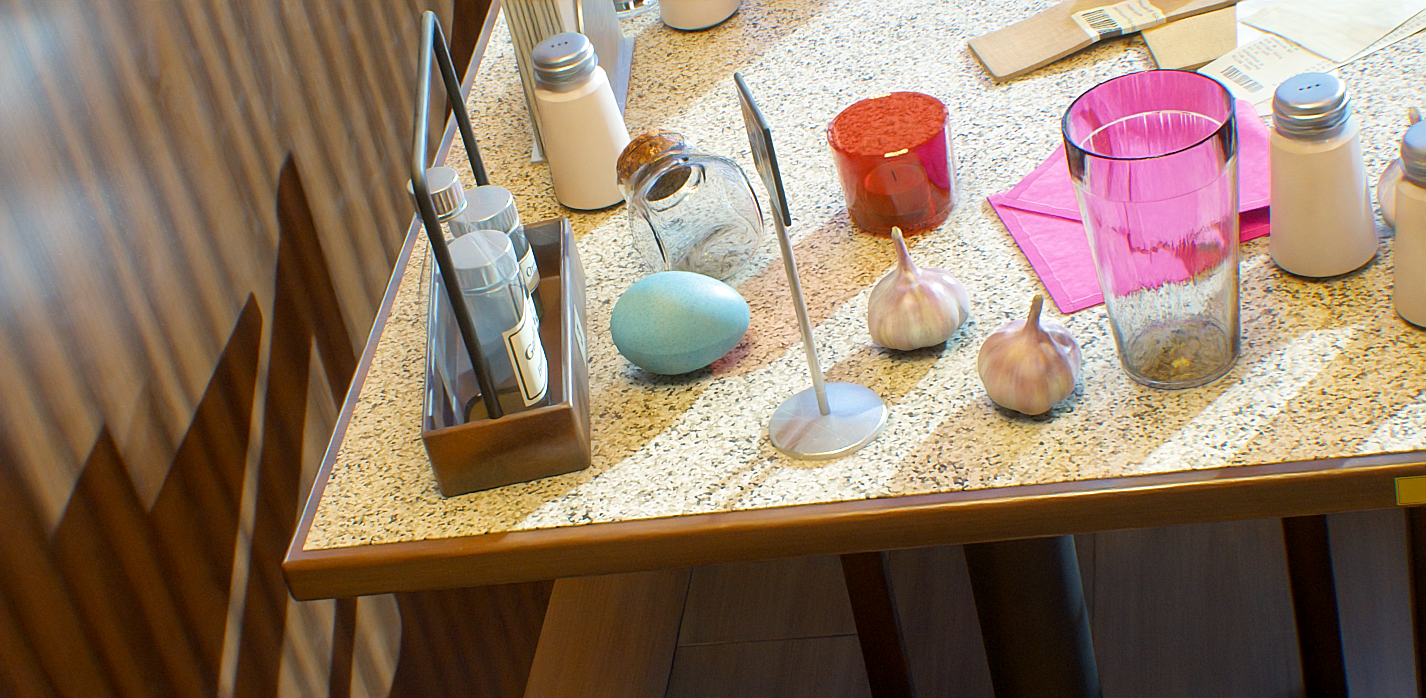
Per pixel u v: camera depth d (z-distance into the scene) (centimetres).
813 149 168.5
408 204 226.6
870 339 150.3
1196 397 139.8
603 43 176.8
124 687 167.6
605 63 176.5
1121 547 243.9
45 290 162.3
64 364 163.8
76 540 163.2
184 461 178.9
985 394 143.9
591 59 163.6
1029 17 175.0
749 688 239.1
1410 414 135.0
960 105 169.0
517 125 179.3
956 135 166.2
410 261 167.9
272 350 195.1
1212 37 168.3
